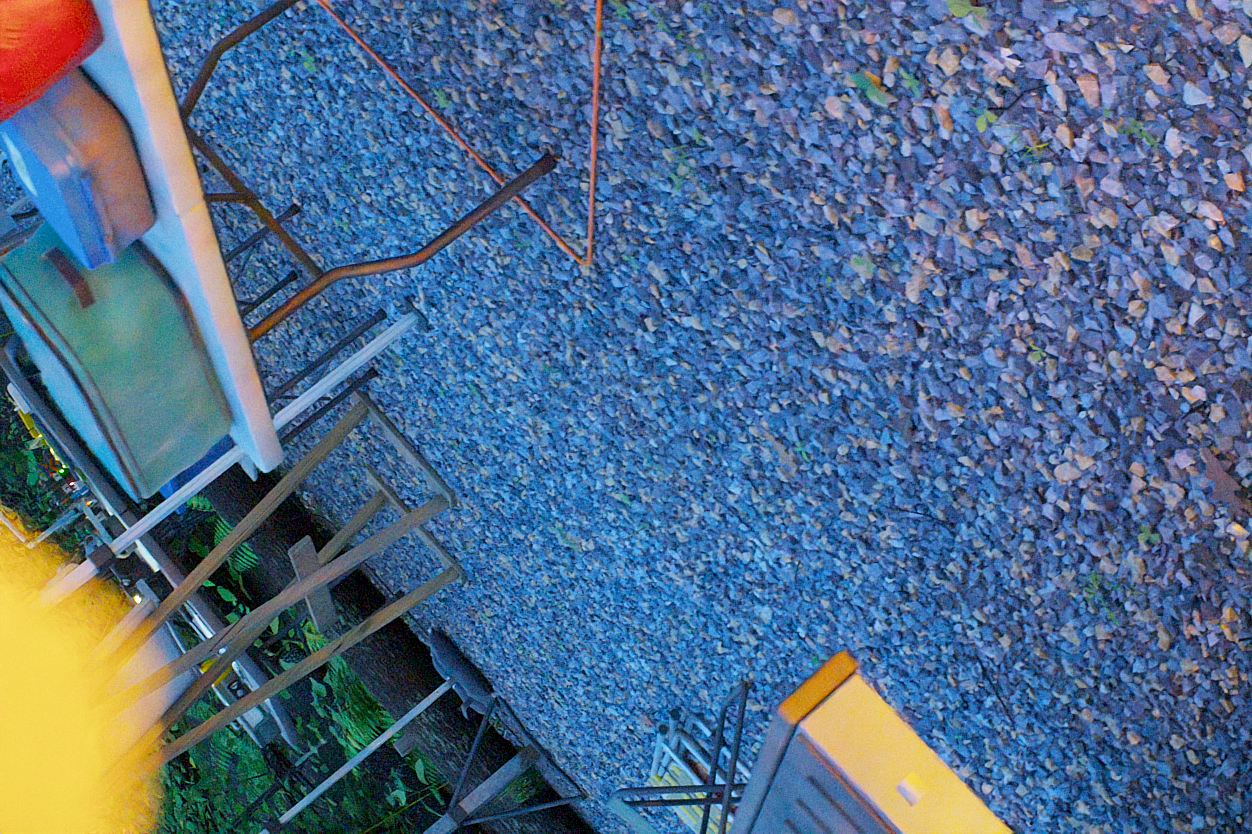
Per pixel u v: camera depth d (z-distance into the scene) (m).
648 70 2.929
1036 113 2.193
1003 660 3.280
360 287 5.154
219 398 3.167
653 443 4.035
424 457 5.803
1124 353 2.367
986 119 2.277
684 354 3.557
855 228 2.721
